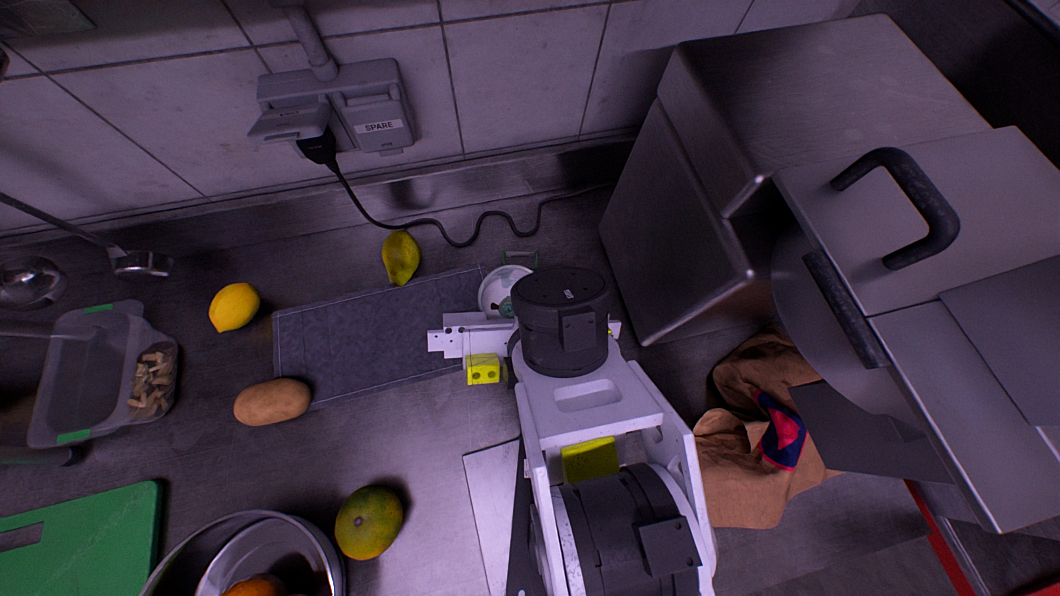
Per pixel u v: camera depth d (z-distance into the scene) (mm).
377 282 601
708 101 304
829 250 236
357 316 574
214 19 342
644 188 437
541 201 661
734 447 483
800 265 268
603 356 216
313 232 628
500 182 621
